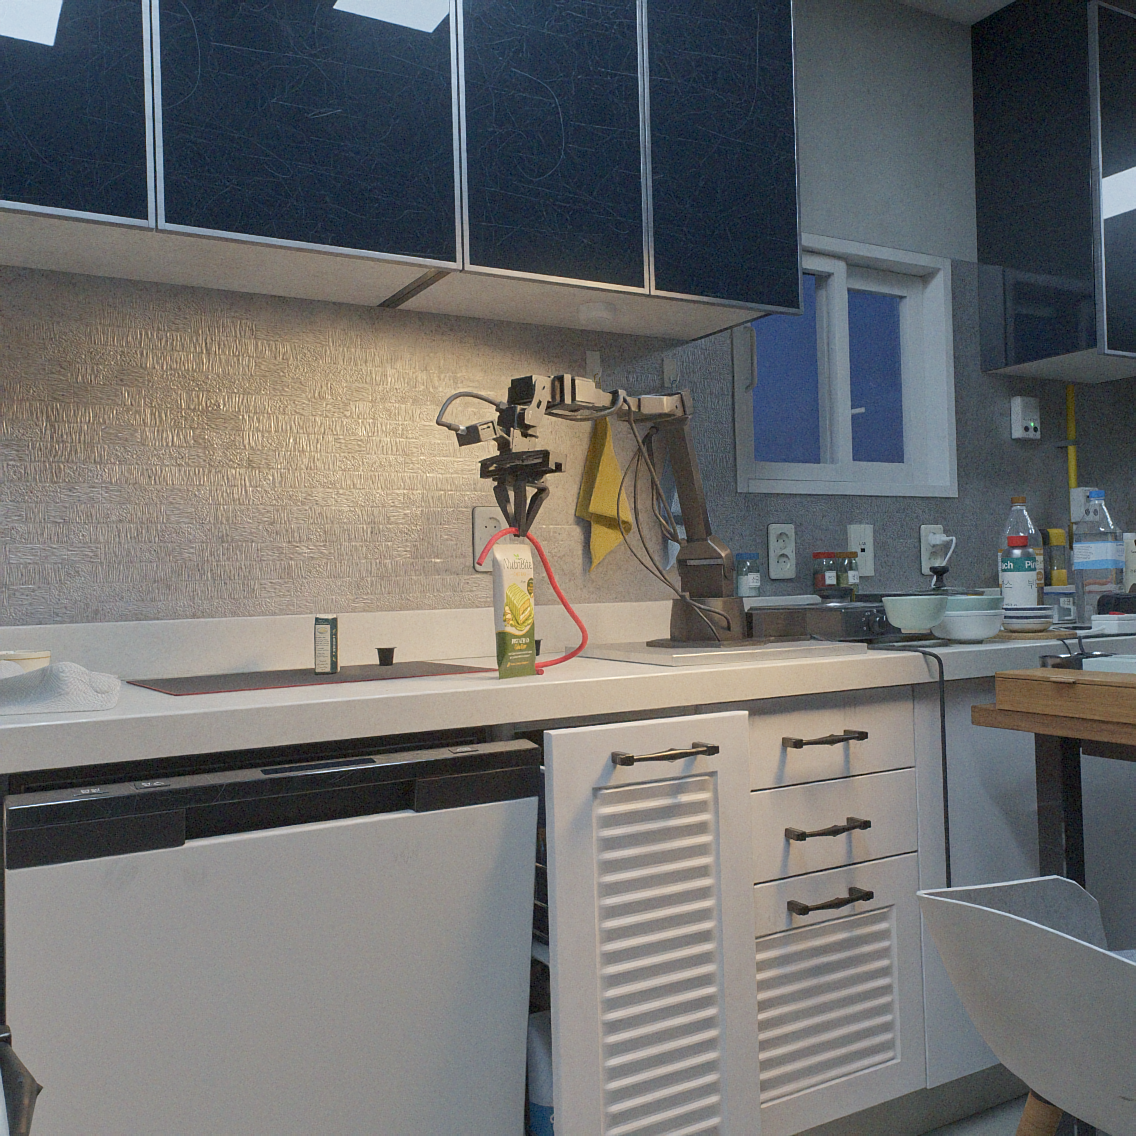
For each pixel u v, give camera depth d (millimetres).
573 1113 1361
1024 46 2674
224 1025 1209
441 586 2033
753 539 2410
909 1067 1805
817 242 2523
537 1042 1517
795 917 1693
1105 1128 1019
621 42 1859
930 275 2766
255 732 1267
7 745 1140
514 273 1743
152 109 1489
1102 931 1361
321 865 1243
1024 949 992
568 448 2179
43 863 1095
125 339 1769
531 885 1388
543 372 2155
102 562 1742
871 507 2592
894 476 2719
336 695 1356
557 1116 1359
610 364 2234
